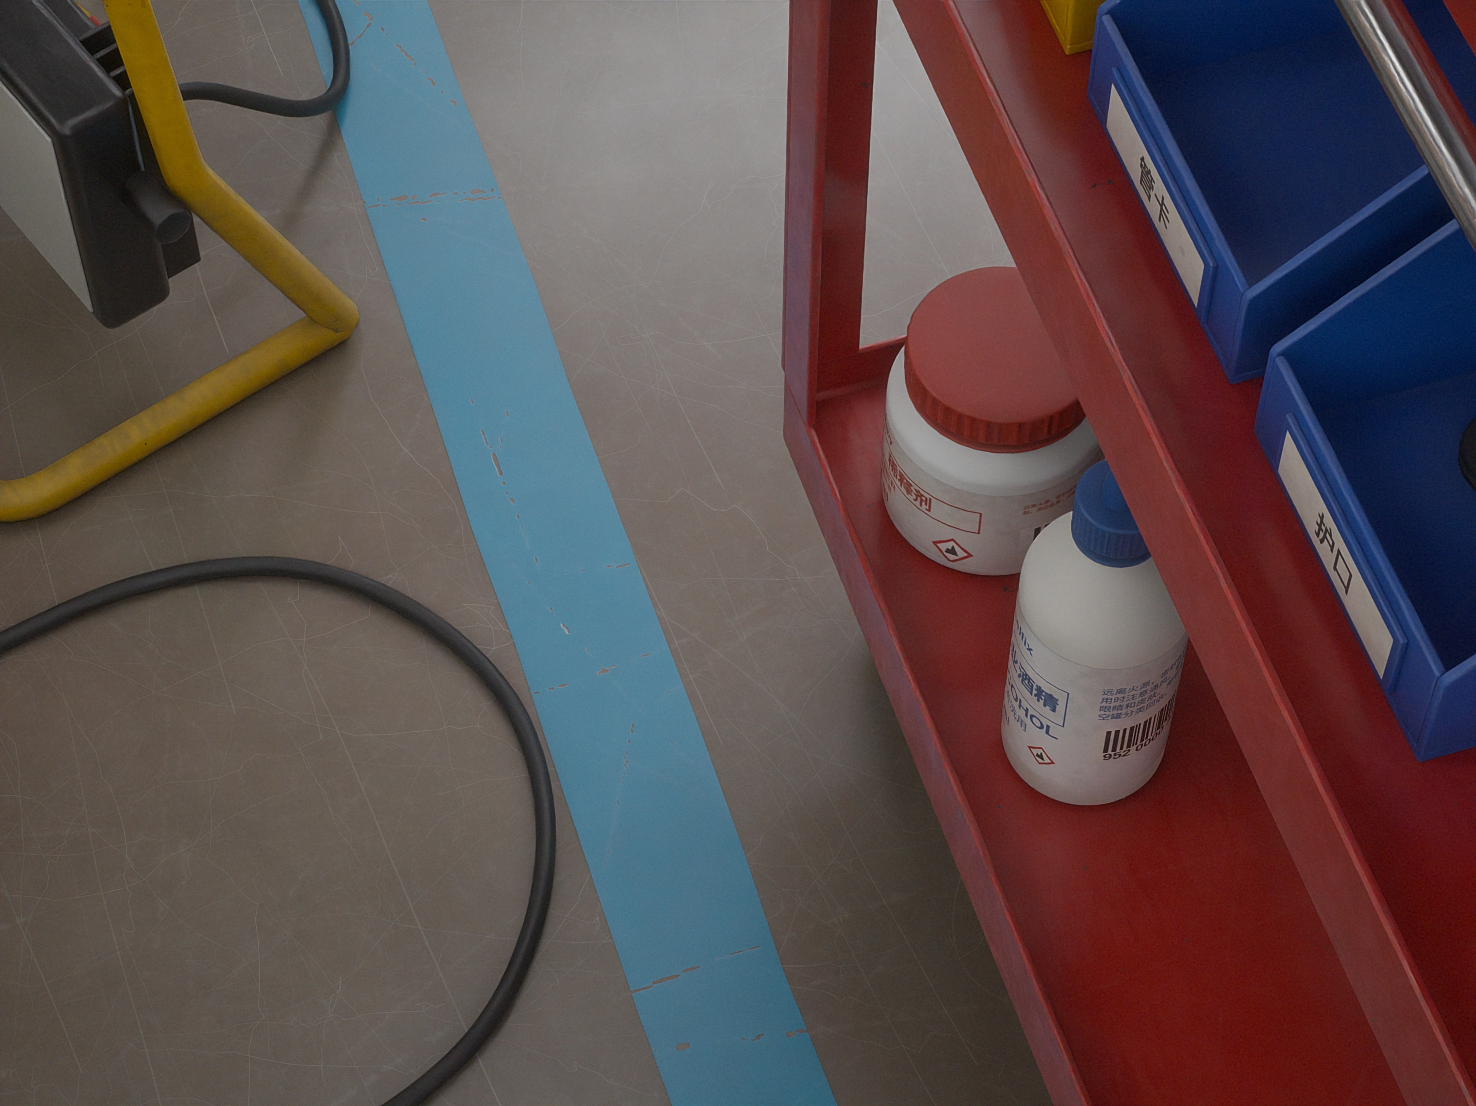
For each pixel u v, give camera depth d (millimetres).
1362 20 591
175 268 1482
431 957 1381
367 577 1473
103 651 1460
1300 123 960
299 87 1632
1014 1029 1364
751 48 1646
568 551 1488
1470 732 846
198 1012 1367
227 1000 1370
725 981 1375
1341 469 857
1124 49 932
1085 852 1214
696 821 1415
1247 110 963
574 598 1474
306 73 1637
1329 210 943
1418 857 838
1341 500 856
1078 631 1137
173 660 1457
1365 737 856
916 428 1233
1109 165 957
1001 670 1255
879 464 1305
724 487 1507
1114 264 938
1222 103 964
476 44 1647
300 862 1404
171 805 1419
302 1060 1356
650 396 1534
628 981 1375
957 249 1580
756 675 1454
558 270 1572
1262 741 858
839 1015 1368
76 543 1490
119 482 1507
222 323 1555
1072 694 1163
